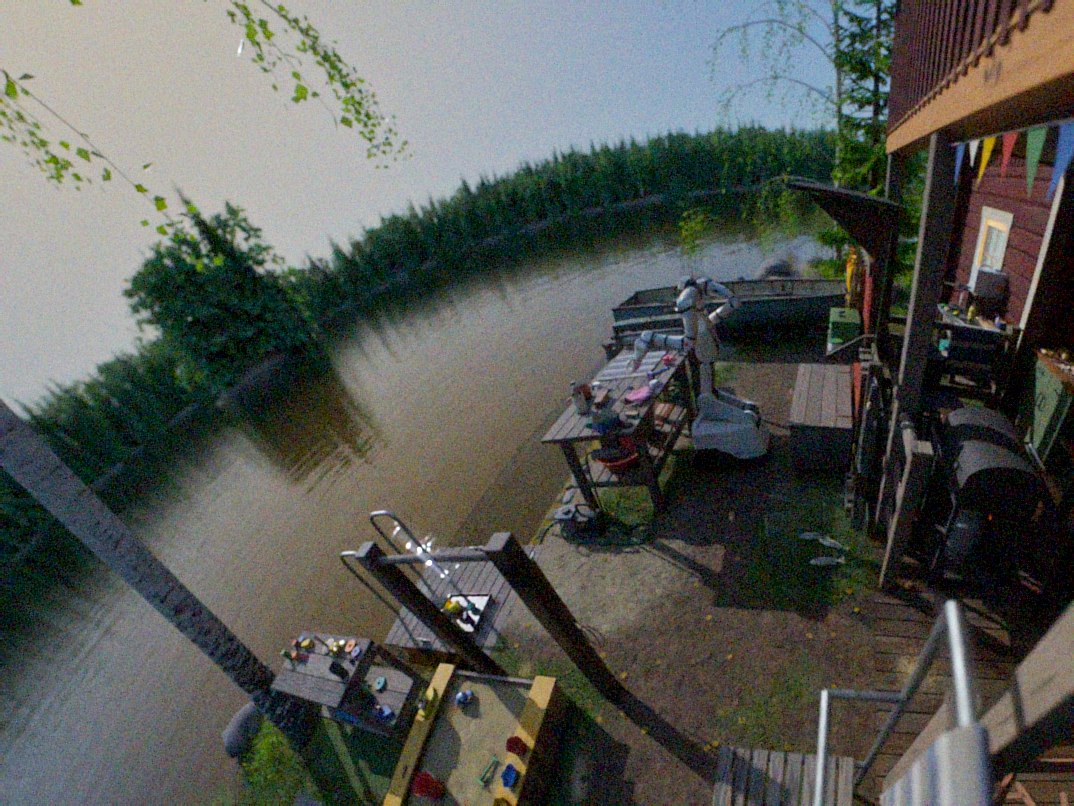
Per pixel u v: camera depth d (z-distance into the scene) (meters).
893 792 0.928
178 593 1.195
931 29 0.713
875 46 2.914
